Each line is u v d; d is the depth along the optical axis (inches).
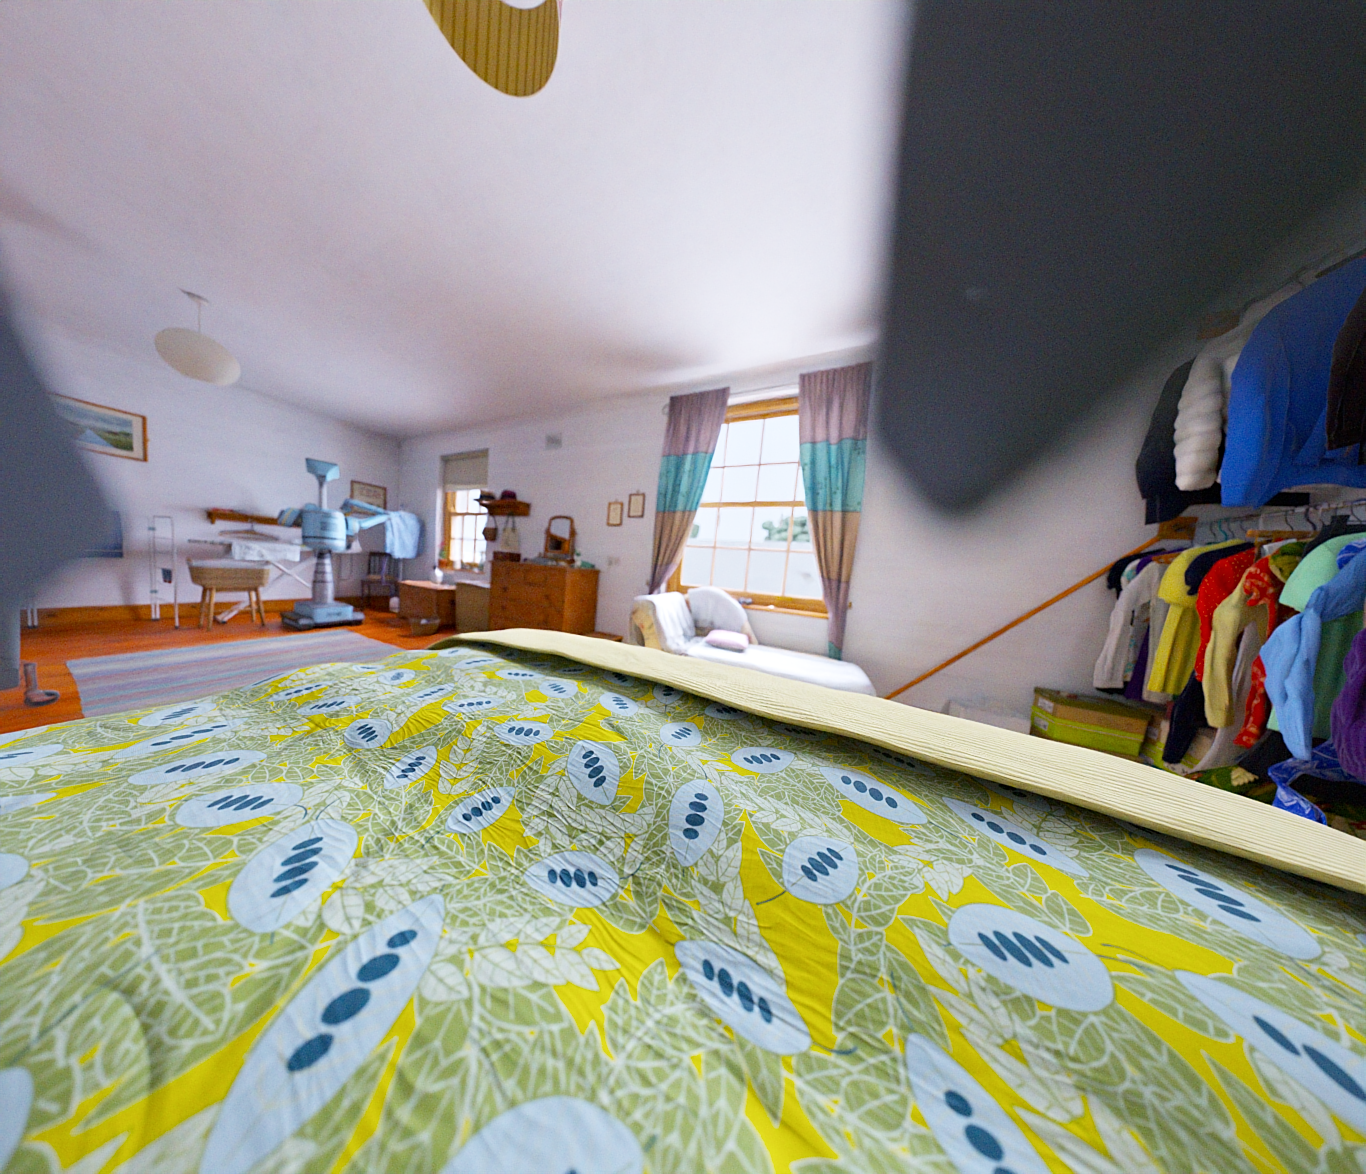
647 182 48.76
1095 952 6.93
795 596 94.93
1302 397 43.93
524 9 28.59
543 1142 4.01
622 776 11.59
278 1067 4.34
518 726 14.50
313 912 6.34
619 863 8.74
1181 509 55.64
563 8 33.59
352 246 63.22
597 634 113.71
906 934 7.29
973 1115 4.90
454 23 26.46
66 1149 3.56
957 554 74.68
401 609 151.39
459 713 15.13
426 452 170.45
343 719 14.26
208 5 34.80
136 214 59.57
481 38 27.89
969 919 7.61
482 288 71.07
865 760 14.90
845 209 50.07
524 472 137.70
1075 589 64.73
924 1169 4.34
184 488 119.20
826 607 91.08
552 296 71.75
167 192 55.23
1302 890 9.75
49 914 5.86
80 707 58.03
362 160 48.66
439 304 76.73
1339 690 36.93
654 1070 4.89
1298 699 35.86
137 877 6.67
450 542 170.77
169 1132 3.76
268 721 14.28
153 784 9.70
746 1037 5.57
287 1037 4.63
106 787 9.51
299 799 9.48
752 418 100.44
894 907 7.87
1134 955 6.93
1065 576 66.92
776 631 93.40
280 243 63.67
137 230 62.86
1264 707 41.81
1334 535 37.95
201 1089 4.08
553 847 9.04
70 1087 3.95
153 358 109.86
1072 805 12.57
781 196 49.10
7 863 6.90
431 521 170.37
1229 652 44.22
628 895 7.96
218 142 47.52
